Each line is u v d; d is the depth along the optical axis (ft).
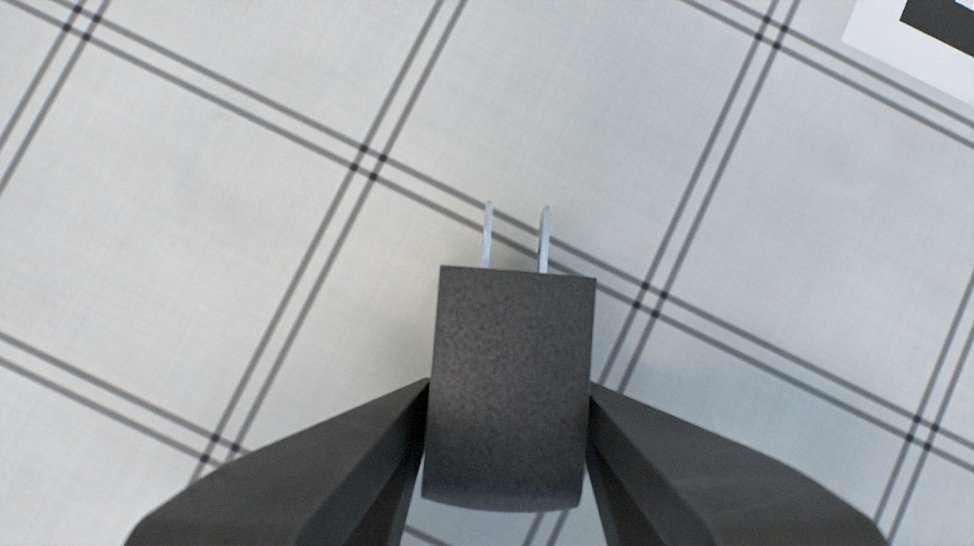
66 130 0.486
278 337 0.485
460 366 0.382
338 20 0.505
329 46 0.503
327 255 0.492
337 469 0.287
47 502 0.466
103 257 0.481
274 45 0.501
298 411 0.482
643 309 0.505
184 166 0.490
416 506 0.483
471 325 0.384
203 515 0.238
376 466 0.327
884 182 0.525
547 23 0.516
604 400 0.398
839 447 0.507
